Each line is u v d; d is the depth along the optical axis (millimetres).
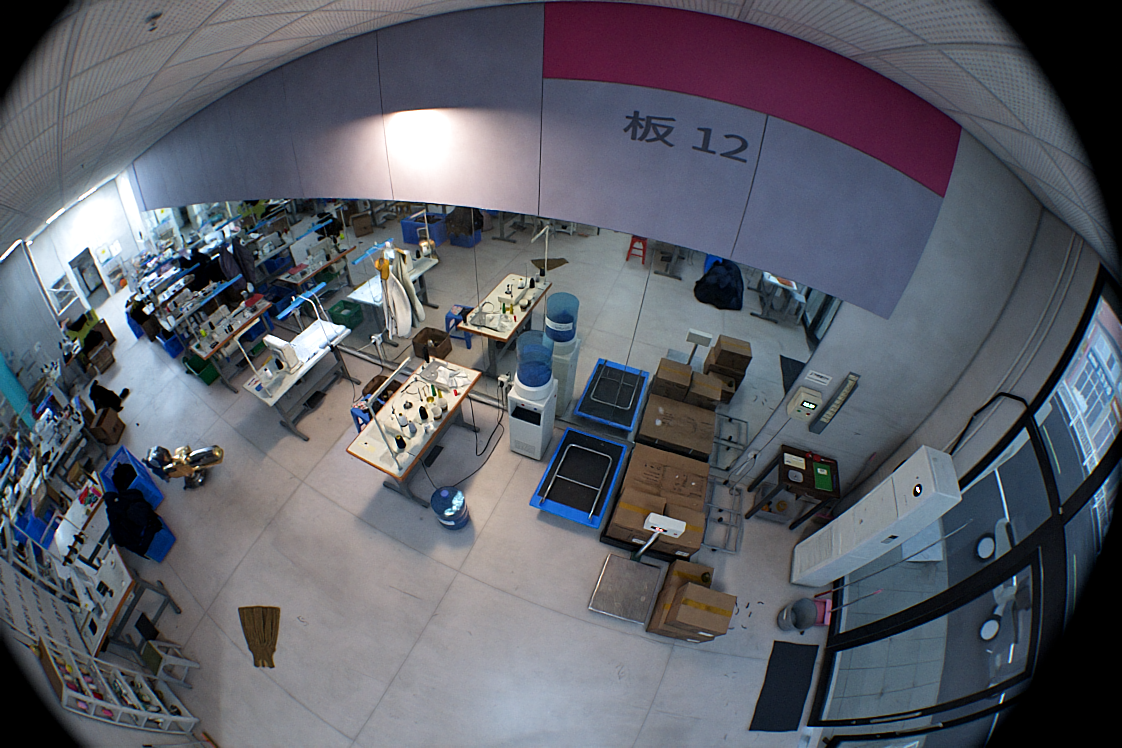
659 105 1535
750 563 2604
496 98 1818
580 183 2034
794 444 2644
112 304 6058
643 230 2084
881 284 1546
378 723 1625
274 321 4913
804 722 1363
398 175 2447
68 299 4748
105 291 6842
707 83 1343
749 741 1387
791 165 1434
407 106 2018
